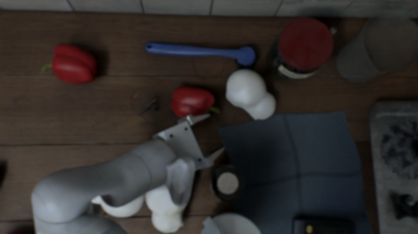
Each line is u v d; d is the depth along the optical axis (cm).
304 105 81.1
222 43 82.1
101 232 41.3
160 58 80.3
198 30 82.2
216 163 77.2
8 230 71.7
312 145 79.4
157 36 81.2
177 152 60.6
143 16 81.7
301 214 76.6
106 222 42.9
